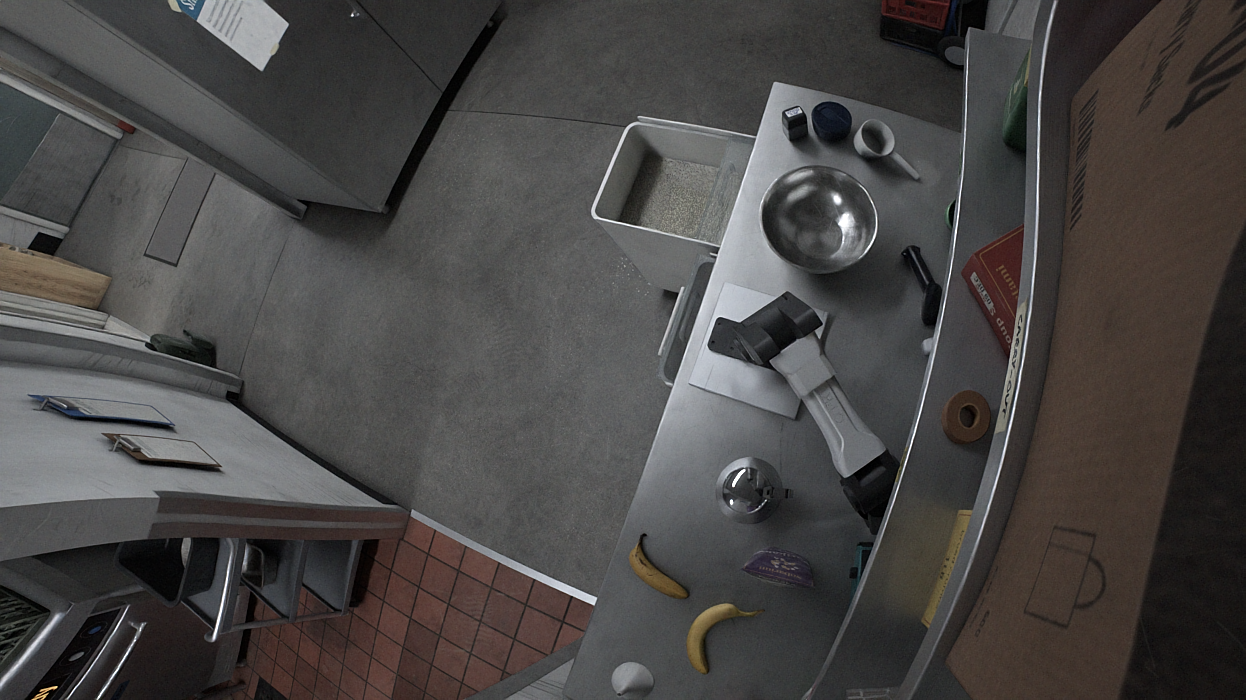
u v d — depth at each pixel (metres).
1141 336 0.166
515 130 2.586
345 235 2.740
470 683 2.117
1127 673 0.127
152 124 1.895
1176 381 0.143
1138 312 0.172
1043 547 0.203
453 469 2.315
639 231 1.549
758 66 2.349
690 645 1.082
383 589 2.295
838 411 0.714
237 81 1.529
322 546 2.244
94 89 1.753
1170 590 0.124
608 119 2.469
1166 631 0.122
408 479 2.360
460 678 2.132
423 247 2.576
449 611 2.201
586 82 2.548
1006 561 0.245
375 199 2.437
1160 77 0.213
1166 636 0.121
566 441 2.220
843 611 1.052
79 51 1.526
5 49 1.629
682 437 1.203
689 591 1.137
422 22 2.221
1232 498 0.118
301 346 2.675
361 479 2.423
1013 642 0.190
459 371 2.394
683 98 2.401
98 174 3.818
